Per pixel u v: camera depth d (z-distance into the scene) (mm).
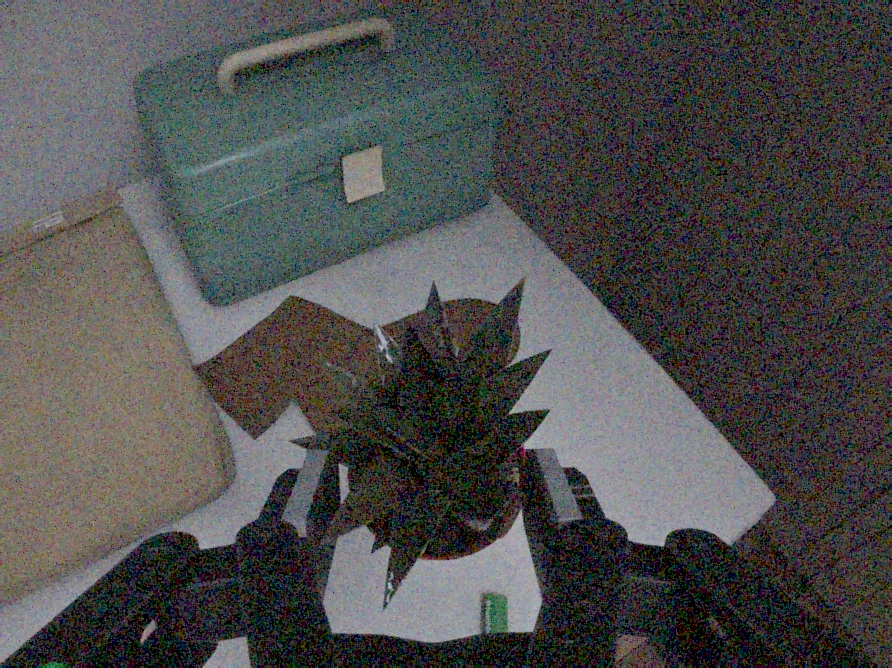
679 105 1078
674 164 1152
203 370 466
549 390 485
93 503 379
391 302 528
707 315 1240
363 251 555
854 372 968
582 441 460
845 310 942
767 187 987
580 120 993
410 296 533
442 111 485
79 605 93
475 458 155
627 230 1352
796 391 1101
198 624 110
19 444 397
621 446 459
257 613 88
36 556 354
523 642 92
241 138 429
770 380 1152
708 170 1086
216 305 509
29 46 477
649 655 1140
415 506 163
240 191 437
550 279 553
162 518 387
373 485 150
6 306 467
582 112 981
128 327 466
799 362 1071
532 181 1043
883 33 693
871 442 983
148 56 552
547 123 955
